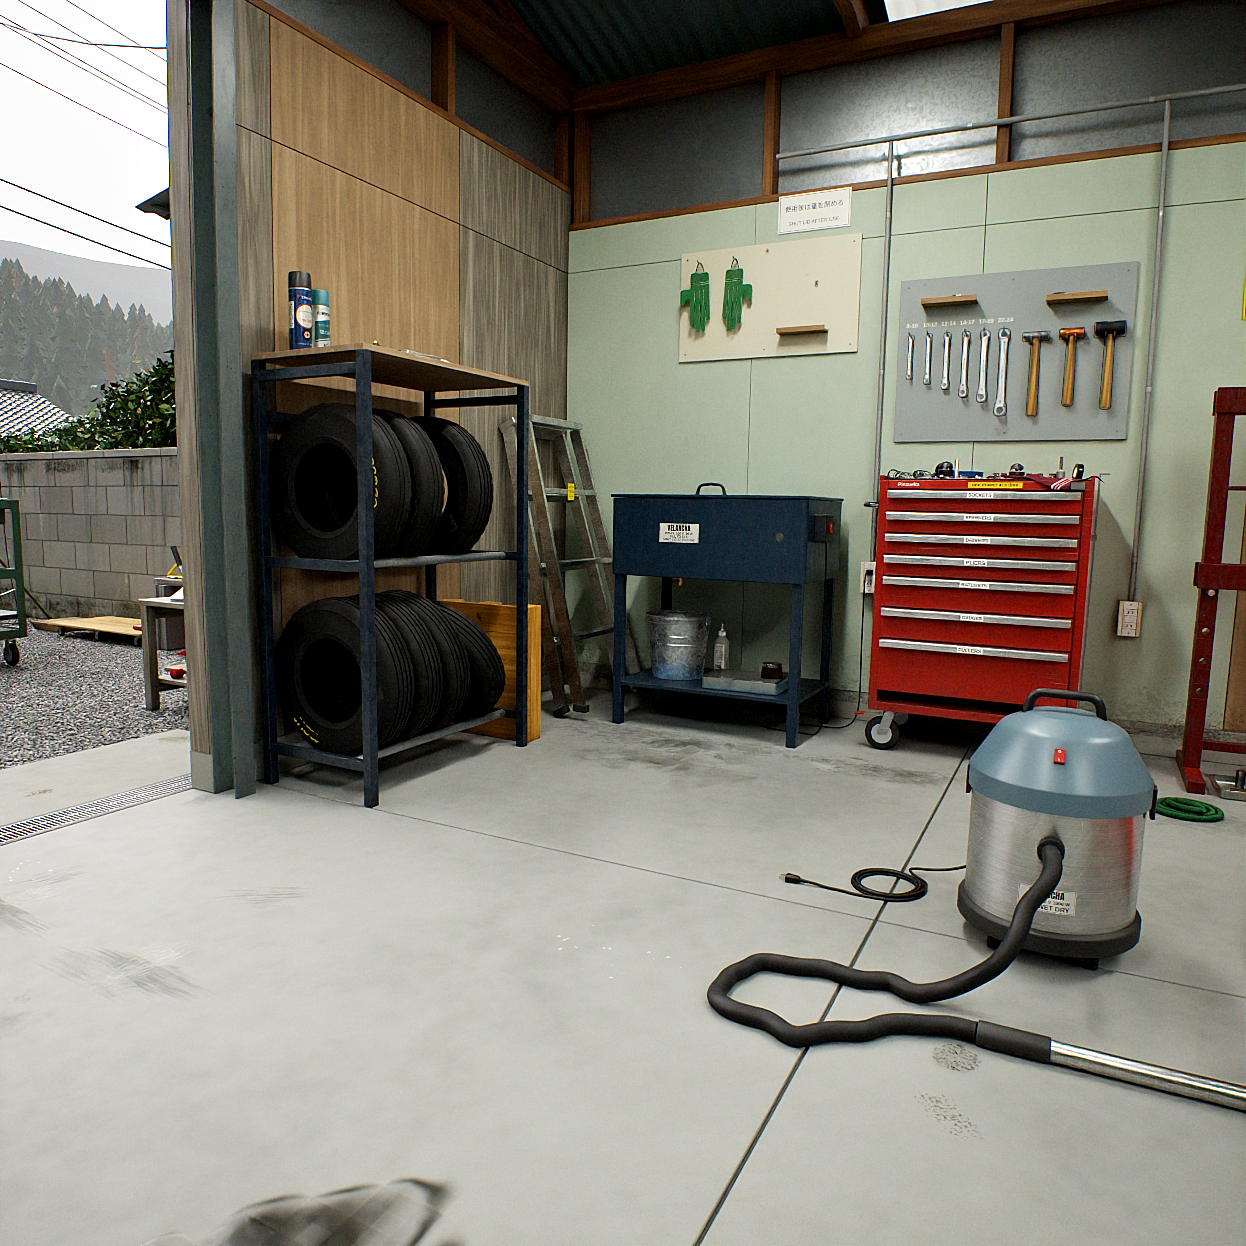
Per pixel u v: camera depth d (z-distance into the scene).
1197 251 3.004
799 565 3.172
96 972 1.611
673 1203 1.099
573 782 2.821
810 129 3.644
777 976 1.656
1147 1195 1.111
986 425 3.370
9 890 1.940
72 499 6.122
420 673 2.668
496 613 3.285
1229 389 2.767
